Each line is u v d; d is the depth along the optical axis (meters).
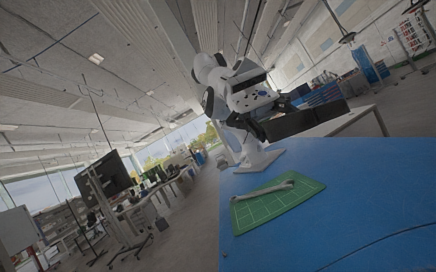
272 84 20.614
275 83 19.672
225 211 0.516
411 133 1.565
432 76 3.017
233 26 7.303
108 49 4.821
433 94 2.220
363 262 0.160
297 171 0.513
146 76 7.890
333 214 0.253
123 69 6.329
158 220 2.910
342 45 8.197
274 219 0.344
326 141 0.607
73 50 3.868
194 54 3.307
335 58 9.200
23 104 4.716
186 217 3.013
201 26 5.207
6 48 3.305
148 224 3.218
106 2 2.790
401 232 0.171
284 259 0.225
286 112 0.264
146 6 4.065
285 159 0.692
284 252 0.239
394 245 0.162
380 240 0.172
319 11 8.320
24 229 1.347
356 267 0.159
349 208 0.242
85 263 2.866
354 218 0.218
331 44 8.860
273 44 11.874
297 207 0.338
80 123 8.135
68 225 4.890
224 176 0.984
